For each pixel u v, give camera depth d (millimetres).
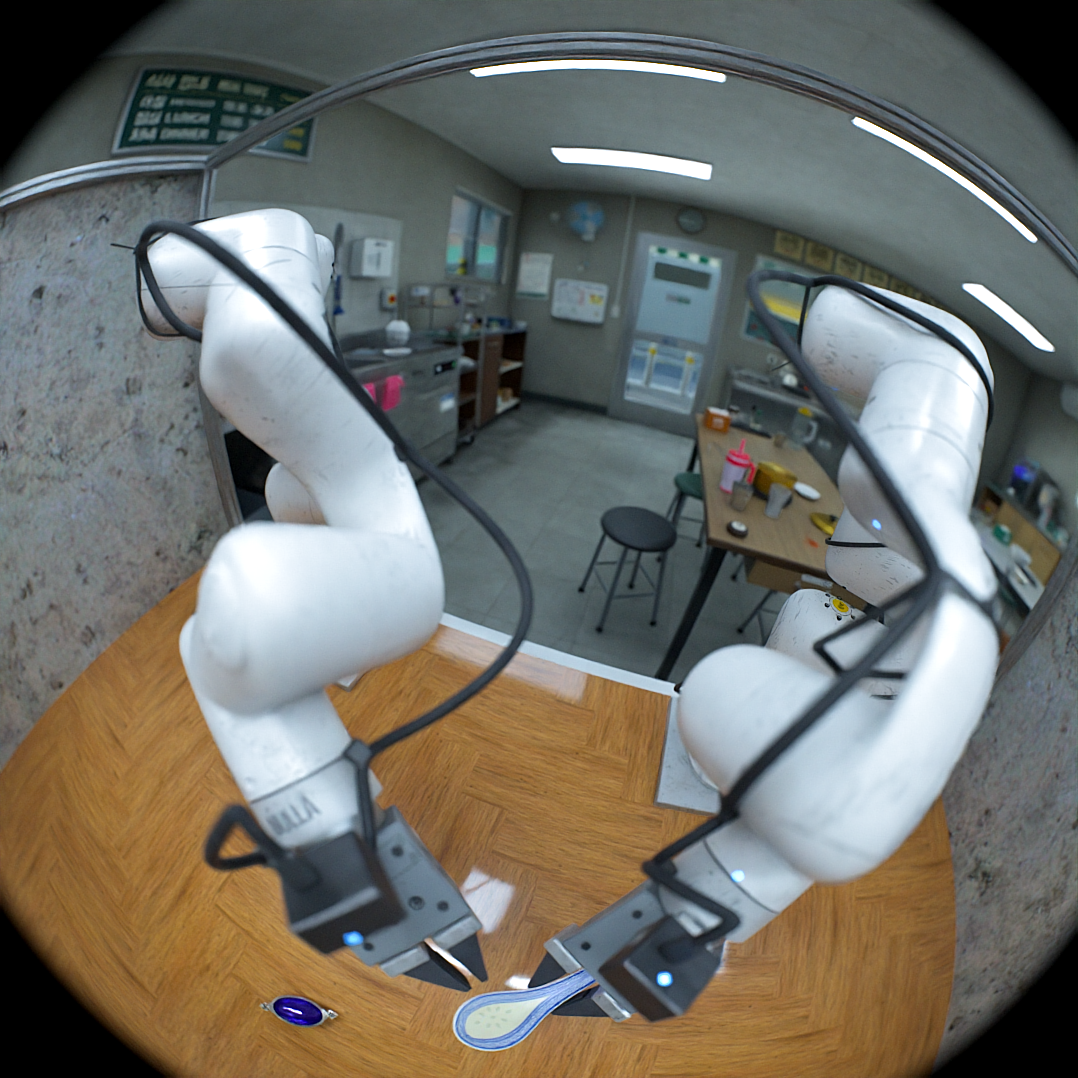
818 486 1584
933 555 89
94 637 425
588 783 490
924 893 257
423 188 2241
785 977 225
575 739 550
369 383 1815
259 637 112
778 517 1228
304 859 99
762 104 1043
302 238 187
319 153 1308
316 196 1483
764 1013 185
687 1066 138
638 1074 138
